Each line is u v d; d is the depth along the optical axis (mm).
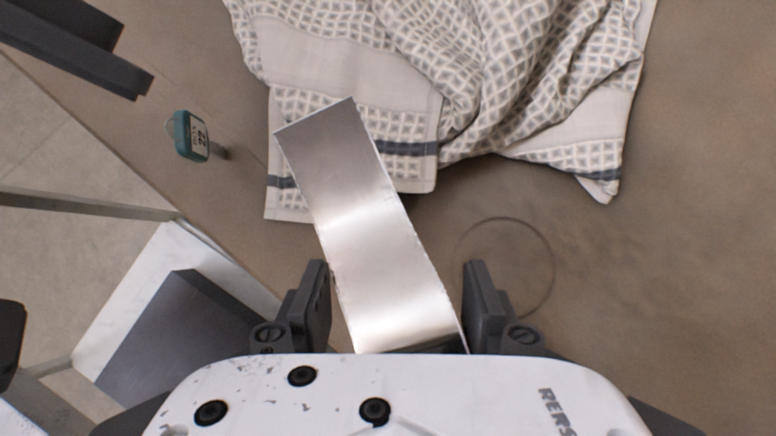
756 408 256
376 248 171
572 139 251
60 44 79
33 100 1247
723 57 273
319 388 86
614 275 266
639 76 258
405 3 244
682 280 264
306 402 83
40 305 1201
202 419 80
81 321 1193
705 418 257
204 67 287
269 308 1024
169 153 284
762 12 274
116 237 1206
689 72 273
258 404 83
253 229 278
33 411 314
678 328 262
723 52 273
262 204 279
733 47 273
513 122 253
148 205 1209
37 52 78
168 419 81
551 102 243
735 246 264
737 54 273
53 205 702
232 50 287
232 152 282
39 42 77
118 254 1202
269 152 275
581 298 266
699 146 269
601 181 252
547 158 257
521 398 84
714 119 270
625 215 268
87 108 289
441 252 271
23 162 1235
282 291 274
